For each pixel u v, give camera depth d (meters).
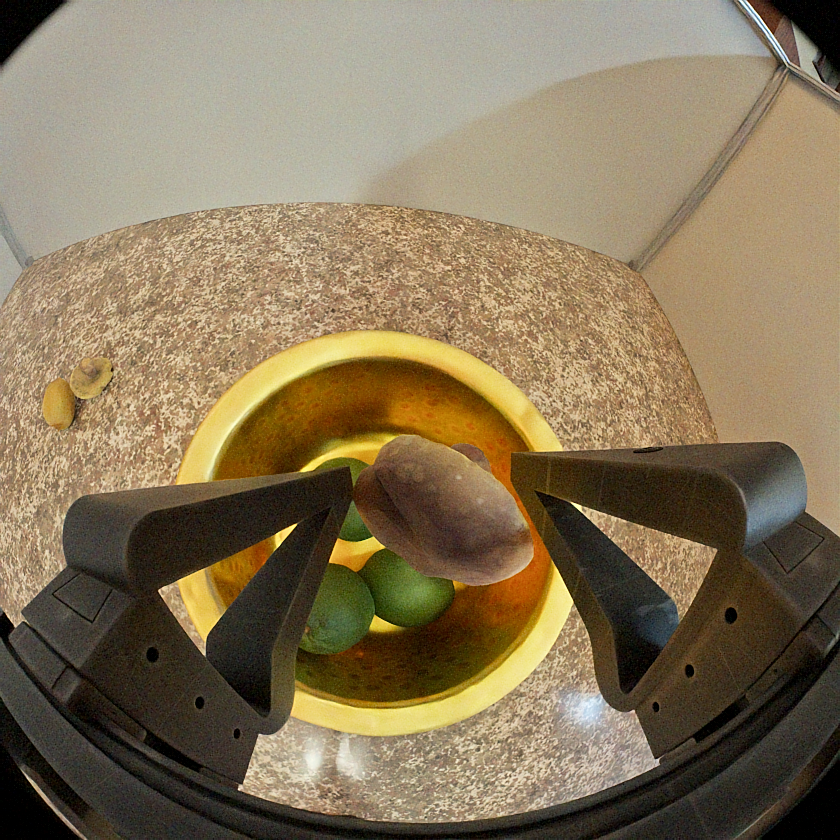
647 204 0.428
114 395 0.242
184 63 0.144
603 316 0.457
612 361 0.414
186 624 0.184
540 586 0.167
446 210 0.475
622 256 0.566
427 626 0.226
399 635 0.220
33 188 0.147
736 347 0.375
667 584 0.287
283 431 0.218
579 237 0.528
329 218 0.415
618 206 0.446
